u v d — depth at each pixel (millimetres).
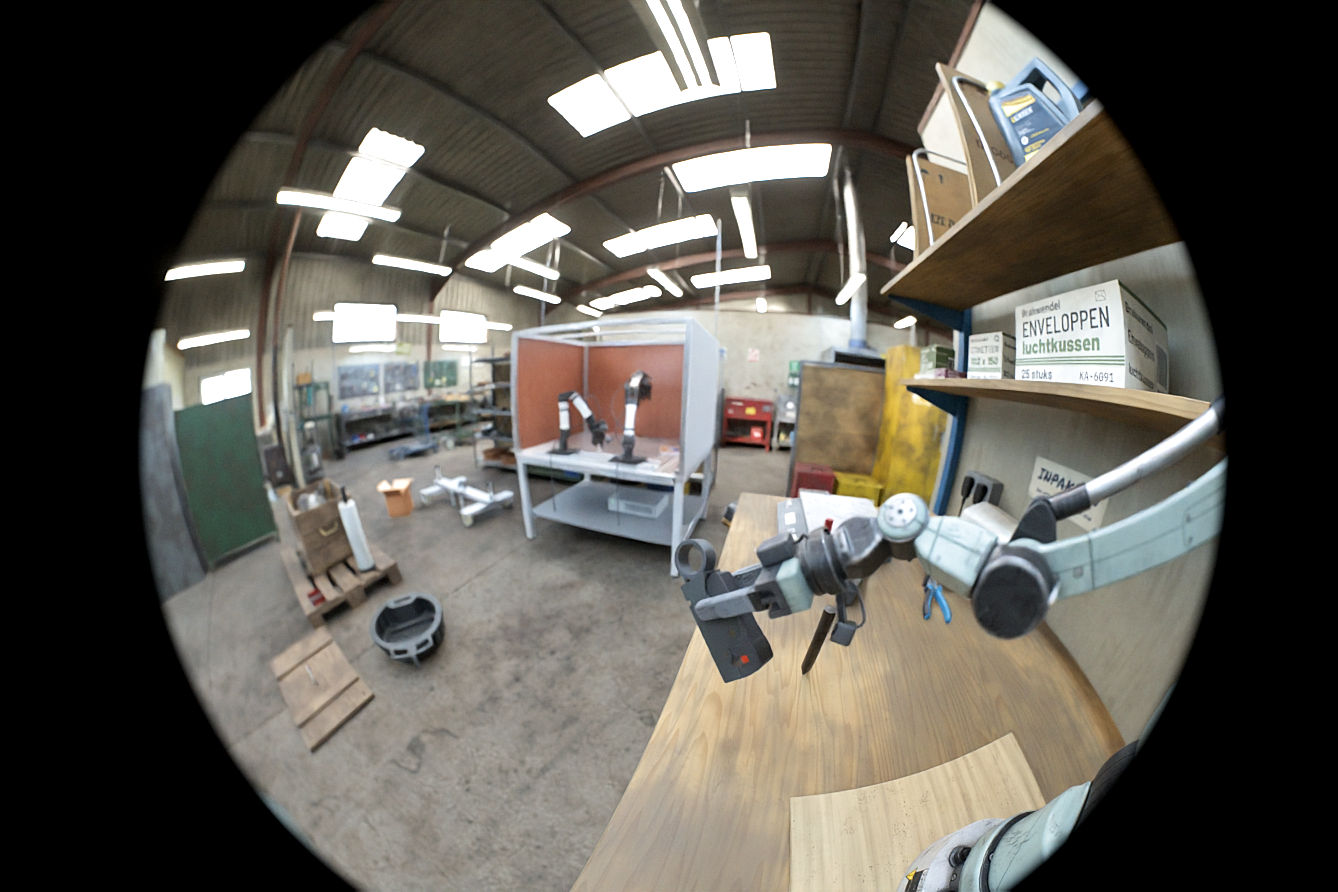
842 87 1805
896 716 237
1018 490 470
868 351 4273
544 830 383
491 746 649
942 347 640
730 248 7949
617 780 643
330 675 505
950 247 377
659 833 134
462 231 4561
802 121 2765
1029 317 252
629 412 1927
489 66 1040
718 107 2630
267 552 856
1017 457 485
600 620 1500
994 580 99
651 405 2778
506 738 708
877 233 5851
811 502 824
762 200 5492
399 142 1472
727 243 7933
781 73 1792
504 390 3990
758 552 236
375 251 3551
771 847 111
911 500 179
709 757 228
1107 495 55
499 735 711
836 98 2058
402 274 4707
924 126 502
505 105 1842
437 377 6632
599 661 1217
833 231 6664
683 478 1760
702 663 375
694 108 2674
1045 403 312
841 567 198
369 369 4544
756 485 3864
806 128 2805
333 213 1715
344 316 2850
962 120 155
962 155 399
